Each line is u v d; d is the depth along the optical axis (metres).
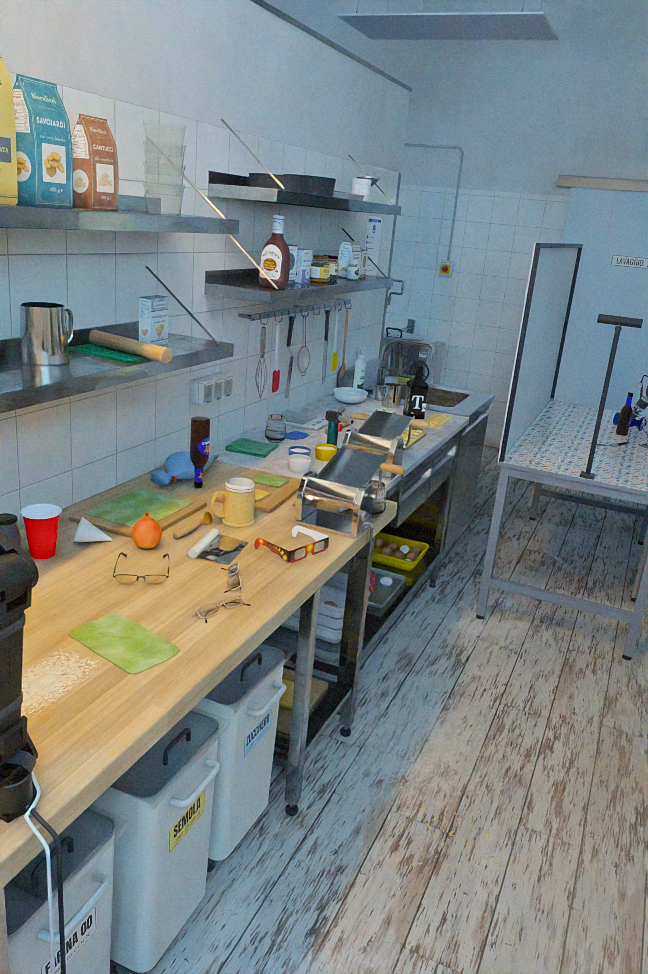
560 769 2.671
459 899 2.119
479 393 4.211
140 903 1.668
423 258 6.364
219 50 2.429
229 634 1.622
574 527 4.906
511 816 2.436
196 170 2.450
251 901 2.055
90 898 1.386
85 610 1.664
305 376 3.558
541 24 4.240
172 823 1.675
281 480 2.502
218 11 2.382
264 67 2.689
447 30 4.557
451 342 6.458
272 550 1.995
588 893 2.176
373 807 2.421
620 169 5.605
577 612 3.799
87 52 1.928
